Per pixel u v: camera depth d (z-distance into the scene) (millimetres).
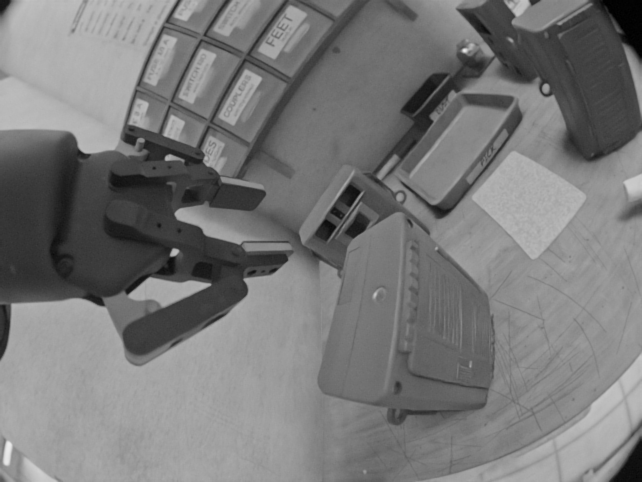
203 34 230
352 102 433
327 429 246
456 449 113
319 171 532
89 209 68
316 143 492
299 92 424
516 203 169
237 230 495
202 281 113
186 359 253
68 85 326
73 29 208
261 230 548
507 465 364
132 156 105
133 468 119
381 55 363
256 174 540
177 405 205
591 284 77
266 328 366
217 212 495
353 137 480
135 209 76
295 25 231
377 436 184
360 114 447
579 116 70
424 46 335
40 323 141
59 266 50
